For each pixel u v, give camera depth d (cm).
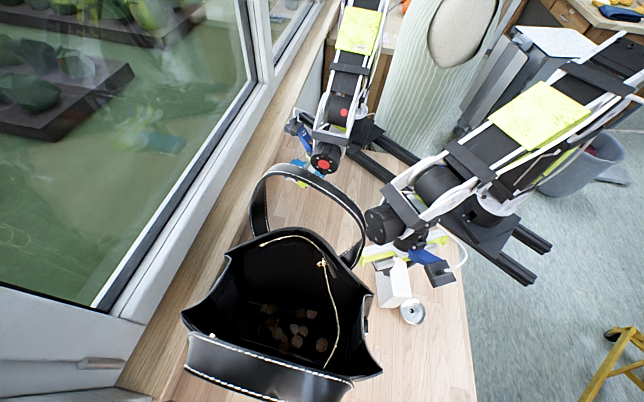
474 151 33.1
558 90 30.7
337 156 49.9
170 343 44.9
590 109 29.0
